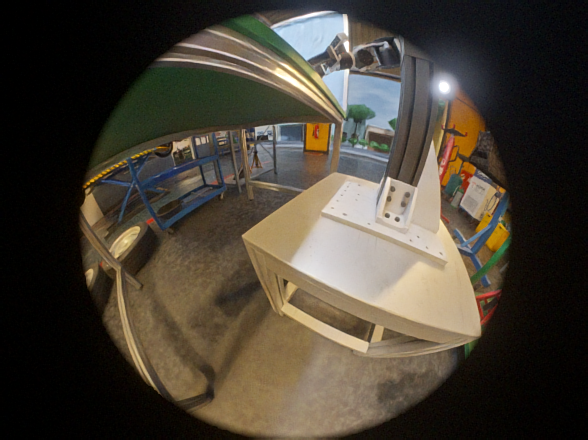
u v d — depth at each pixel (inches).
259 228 7.54
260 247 6.39
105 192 43.38
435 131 145.68
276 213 8.85
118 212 47.22
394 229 6.91
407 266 5.14
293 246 6.46
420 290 3.95
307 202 10.19
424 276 4.48
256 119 25.59
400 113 4.81
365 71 6.75
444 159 27.79
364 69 6.65
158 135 12.34
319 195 11.33
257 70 3.44
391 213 8.00
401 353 5.17
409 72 2.37
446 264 4.73
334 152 25.71
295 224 7.90
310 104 10.13
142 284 16.52
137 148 10.59
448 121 63.55
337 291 4.68
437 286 3.84
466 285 3.14
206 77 3.96
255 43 2.04
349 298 4.50
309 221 8.16
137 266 18.53
